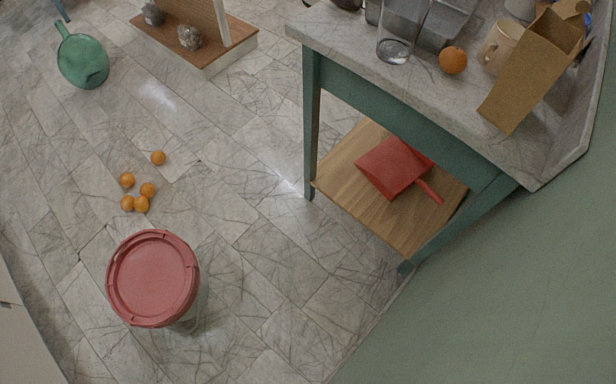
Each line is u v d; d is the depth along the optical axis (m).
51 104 1.597
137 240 0.951
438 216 1.076
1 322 0.791
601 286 0.172
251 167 1.375
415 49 0.543
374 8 0.532
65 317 1.057
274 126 1.477
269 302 1.118
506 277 0.348
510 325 0.261
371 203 1.100
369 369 0.620
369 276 1.161
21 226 1.234
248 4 1.979
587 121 0.348
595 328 0.153
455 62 0.475
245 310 1.103
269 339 1.057
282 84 1.604
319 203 1.298
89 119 1.526
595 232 0.220
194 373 0.993
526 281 0.291
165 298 0.890
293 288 1.142
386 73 0.510
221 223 1.258
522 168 0.429
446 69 0.494
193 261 0.922
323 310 1.105
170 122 1.498
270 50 1.735
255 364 1.015
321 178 1.145
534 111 0.481
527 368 0.191
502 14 0.625
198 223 1.256
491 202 0.556
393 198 1.081
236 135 1.455
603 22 0.508
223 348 1.038
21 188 1.330
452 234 0.729
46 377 0.793
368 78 0.539
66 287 1.114
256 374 0.999
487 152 0.460
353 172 1.157
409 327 0.604
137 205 1.225
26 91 1.670
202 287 1.042
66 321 1.050
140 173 1.365
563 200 0.324
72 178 1.360
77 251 1.188
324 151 1.413
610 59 0.406
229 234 1.237
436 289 0.634
